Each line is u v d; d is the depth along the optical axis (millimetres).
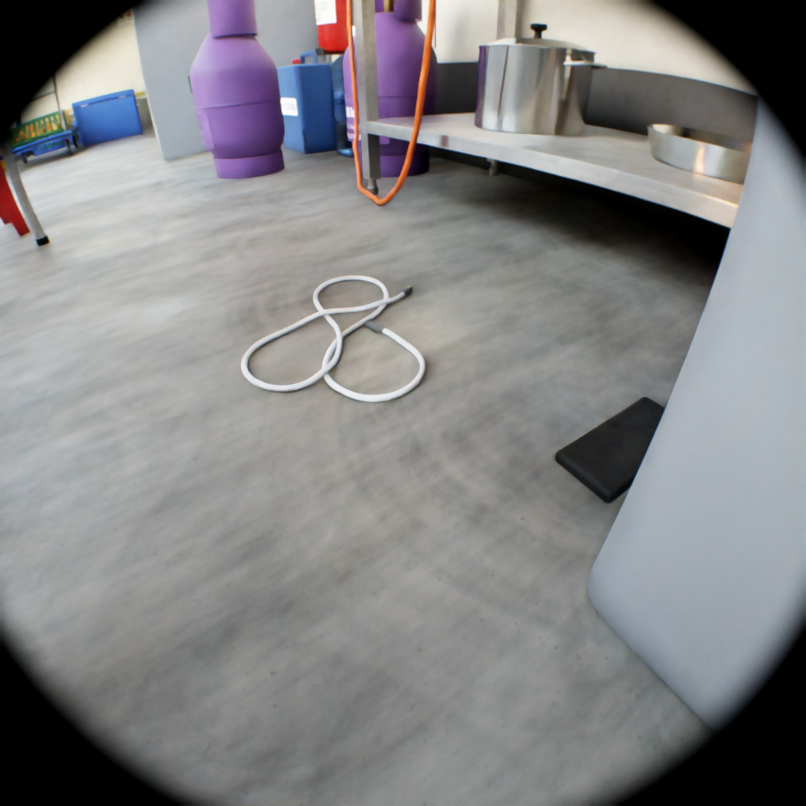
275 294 692
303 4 1835
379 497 373
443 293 683
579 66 740
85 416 462
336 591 307
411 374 513
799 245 106
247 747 225
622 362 526
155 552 330
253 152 1391
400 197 1152
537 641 275
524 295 673
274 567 322
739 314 133
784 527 142
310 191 1234
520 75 756
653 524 206
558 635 277
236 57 1186
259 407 470
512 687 252
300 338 583
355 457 410
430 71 1181
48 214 1271
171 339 589
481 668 263
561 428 436
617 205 1082
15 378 526
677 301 659
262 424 449
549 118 796
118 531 344
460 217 1000
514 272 744
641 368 516
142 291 722
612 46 913
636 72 882
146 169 1765
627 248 843
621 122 974
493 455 409
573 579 309
